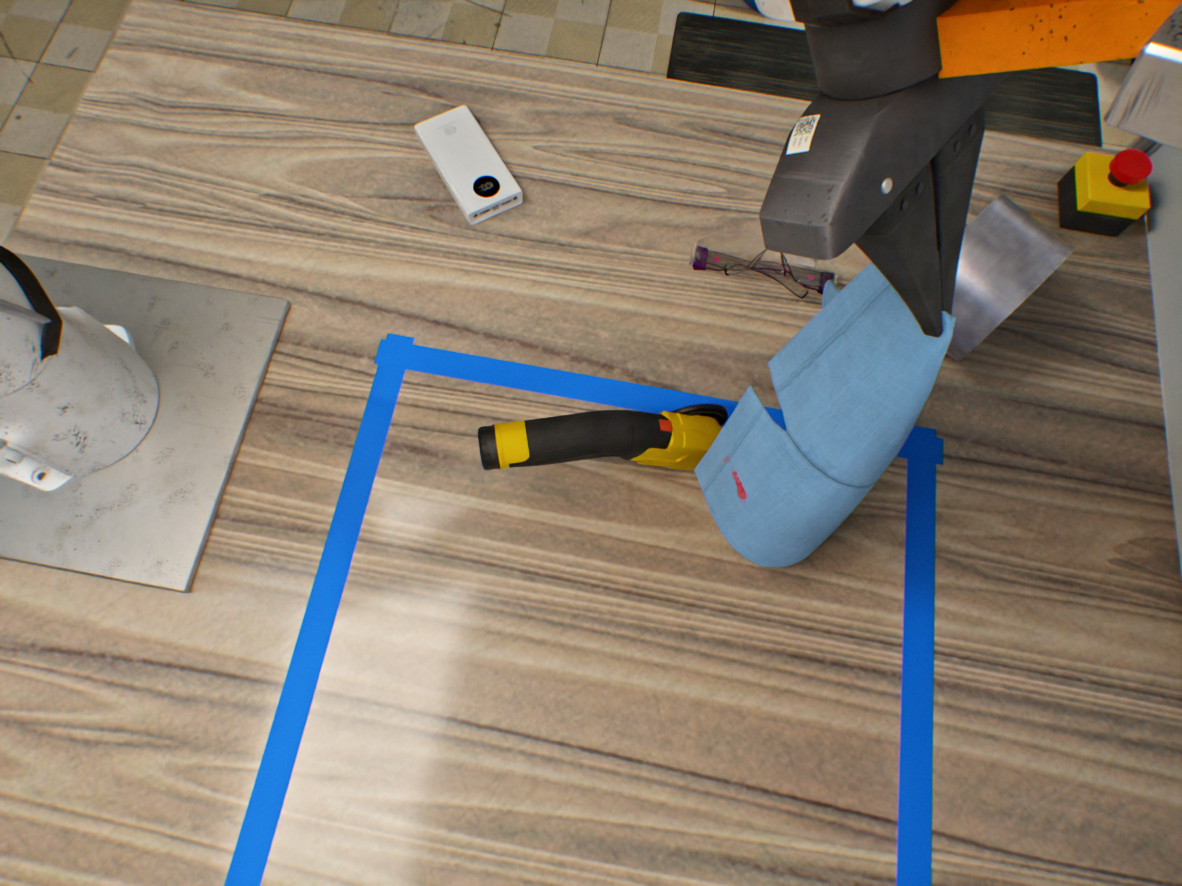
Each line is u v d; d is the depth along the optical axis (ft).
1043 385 2.678
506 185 2.832
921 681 2.322
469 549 2.435
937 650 2.355
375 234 2.835
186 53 3.118
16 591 2.361
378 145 2.977
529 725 2.258
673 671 2.319
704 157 2.989
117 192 2.877
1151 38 0.641
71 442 2.322
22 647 2.304
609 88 3.100
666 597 2.396
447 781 2.201
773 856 2.150
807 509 1.877
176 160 2.934
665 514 2.488
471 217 2.820
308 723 2.247
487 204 2.804
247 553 2.416
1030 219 2.362
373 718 2.255
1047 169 3.006
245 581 2.386
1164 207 2.837
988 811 2.201
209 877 2.105
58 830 2.138
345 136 2.989
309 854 2.129
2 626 2.324
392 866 2.123
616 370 2.662
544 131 3.017
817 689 2.309
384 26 7.073
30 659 2.293
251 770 2.200
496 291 2.761
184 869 2.110
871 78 0.910
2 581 2.371
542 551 2.438
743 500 2.056
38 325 2.033
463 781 2.202
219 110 3.021
